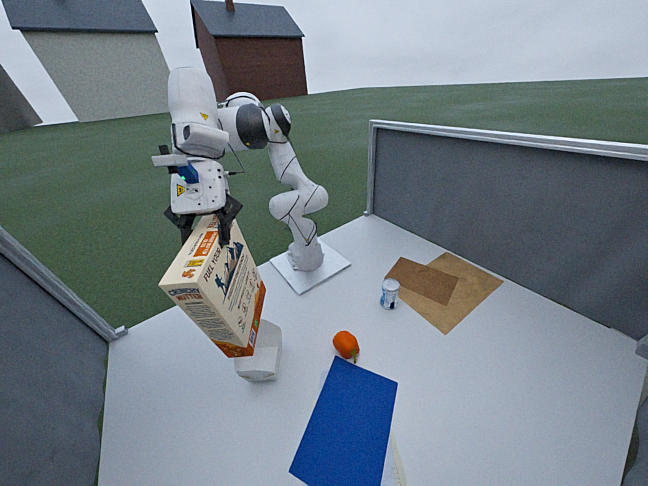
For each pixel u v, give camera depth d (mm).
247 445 590
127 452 597
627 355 701
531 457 536
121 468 572
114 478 558
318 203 932
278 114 834
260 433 608
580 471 513
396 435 584
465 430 583
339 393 669
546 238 818
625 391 627
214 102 466
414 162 1121
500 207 895
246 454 576
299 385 696
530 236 853
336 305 931
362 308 910
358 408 635
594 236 716
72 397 611
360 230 1369
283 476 539
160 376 749
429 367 712
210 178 433
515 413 604
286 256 1184
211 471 555
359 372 712
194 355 800
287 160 915
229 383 716
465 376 684
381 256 1160
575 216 734
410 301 919
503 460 535
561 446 547
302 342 810
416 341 783
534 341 755
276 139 905
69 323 727
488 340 768
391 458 549
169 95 432
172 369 765
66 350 663
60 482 487
